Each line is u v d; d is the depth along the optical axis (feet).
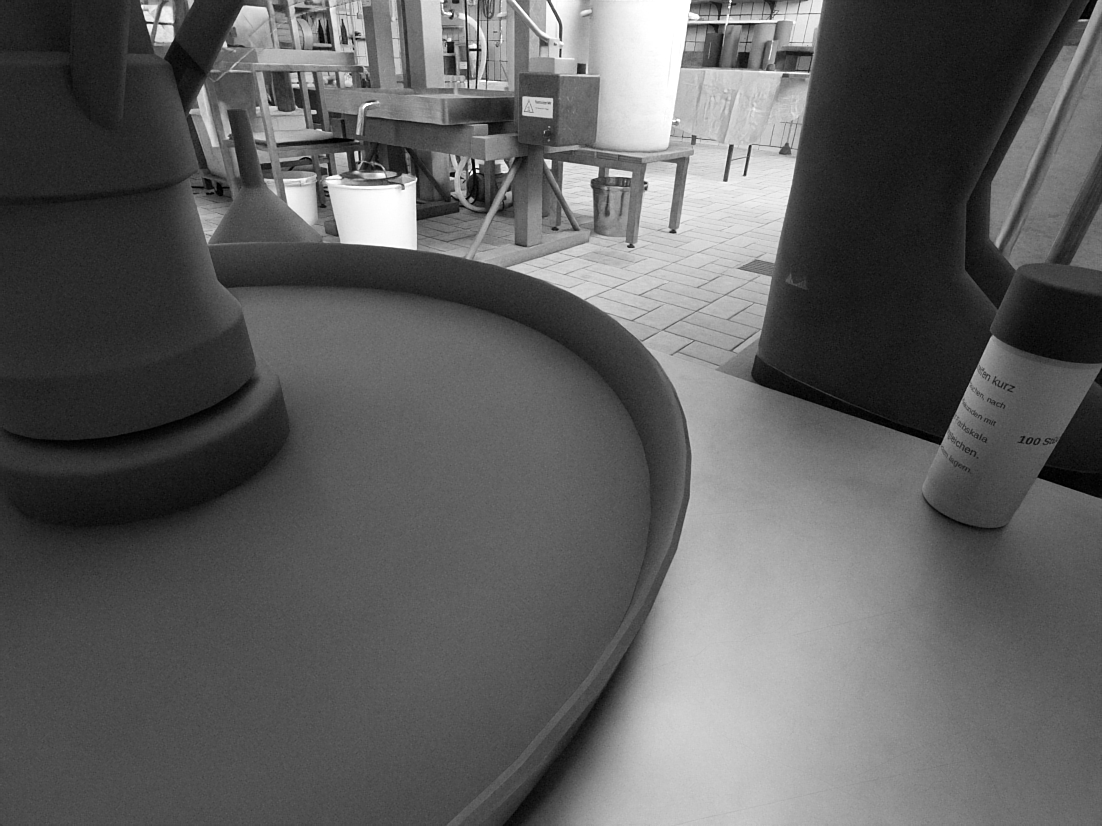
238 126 1.432
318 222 10.348
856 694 0.522
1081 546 0.697
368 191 7.640
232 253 1.298
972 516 0.714
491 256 8.136
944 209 1.273
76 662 0.504
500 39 27.042
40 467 0.611
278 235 1.510
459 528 0.664
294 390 0.927
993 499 0.694
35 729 0.453
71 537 0.633
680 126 15.402
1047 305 0.586
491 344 1.101
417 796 0.421
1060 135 2.373
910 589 0.631
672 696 0.515
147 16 13.126
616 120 8.909
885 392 1.424
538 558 0.628
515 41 7.358
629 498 0.717
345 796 0.419
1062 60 2.922
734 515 0.728
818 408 0.967
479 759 0.444
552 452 0.800
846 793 0.449
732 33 19.630
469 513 0.687
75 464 0.614
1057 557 0.679
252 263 1.313
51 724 0.457
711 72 14.423
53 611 0.549
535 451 0.801
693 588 0.623
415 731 0.462
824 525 0.716
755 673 0.537
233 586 0.582
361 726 0.464
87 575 0.588
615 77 8.617
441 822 0.405
